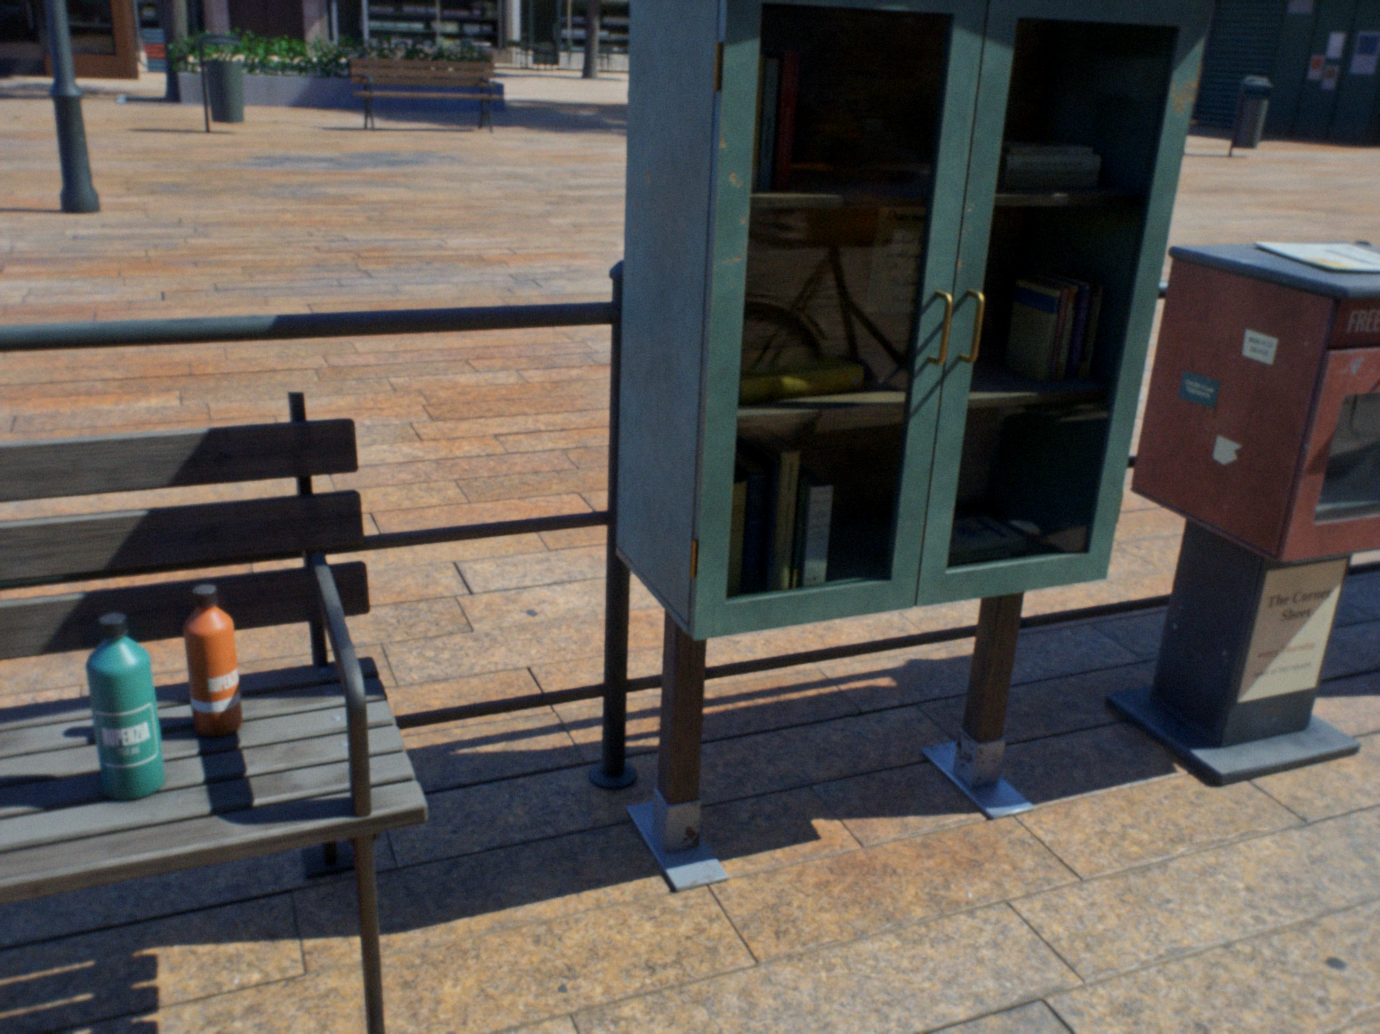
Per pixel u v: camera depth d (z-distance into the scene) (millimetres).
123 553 1811
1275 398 2297
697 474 1846
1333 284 2152
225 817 1585
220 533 1858
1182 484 2533
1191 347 2474
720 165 1671
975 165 1821
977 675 2451
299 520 1898
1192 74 1910
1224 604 2593
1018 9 1758
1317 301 2192
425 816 1638
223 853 1544
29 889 1464
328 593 1724
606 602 2355
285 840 1570
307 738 1780
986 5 1737
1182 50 1887
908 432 1943
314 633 1948
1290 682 2658
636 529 2118
